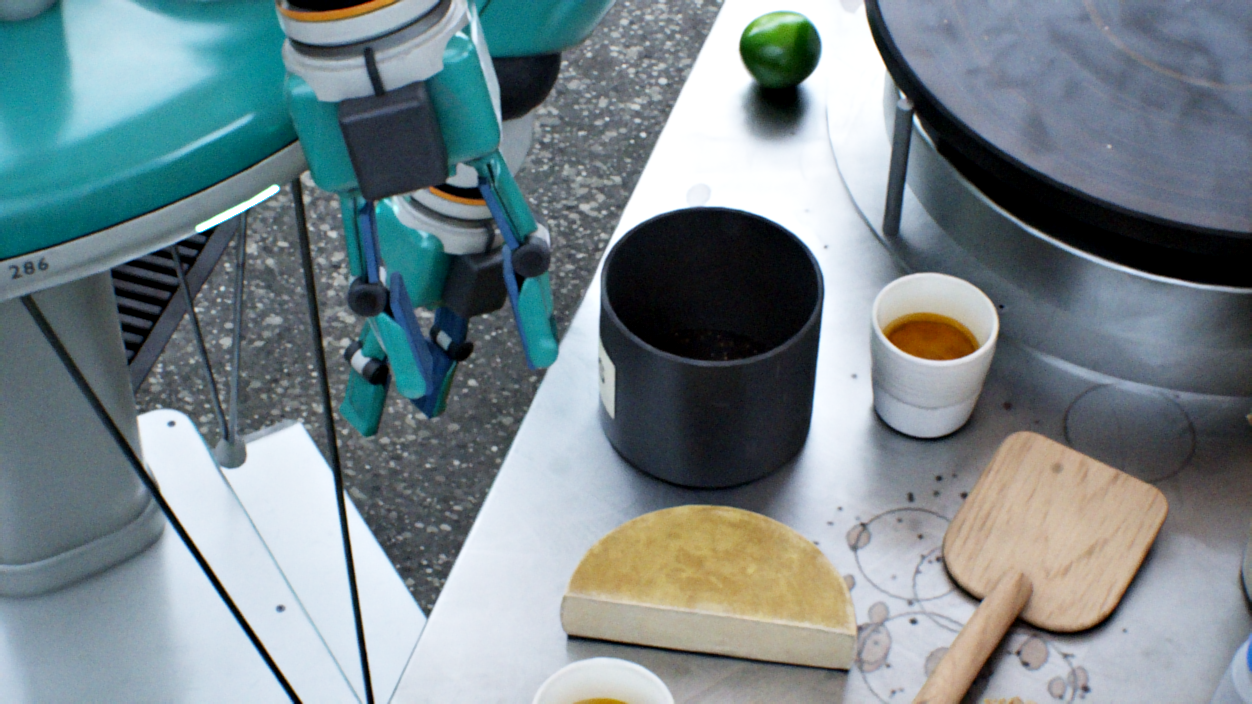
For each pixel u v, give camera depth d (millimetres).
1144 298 1294
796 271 1251
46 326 1525
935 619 1192
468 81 890
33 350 1890
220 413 2144
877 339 1236
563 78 2868
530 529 1227
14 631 2045
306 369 2553
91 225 1380
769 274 1271
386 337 960
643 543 1184
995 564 1206
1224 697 1077
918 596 1201
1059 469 1236
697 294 1297
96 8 1443
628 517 1233
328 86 882
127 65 1410
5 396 1908
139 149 1377
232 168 1413
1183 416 1283
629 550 1181
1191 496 1246
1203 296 1282
